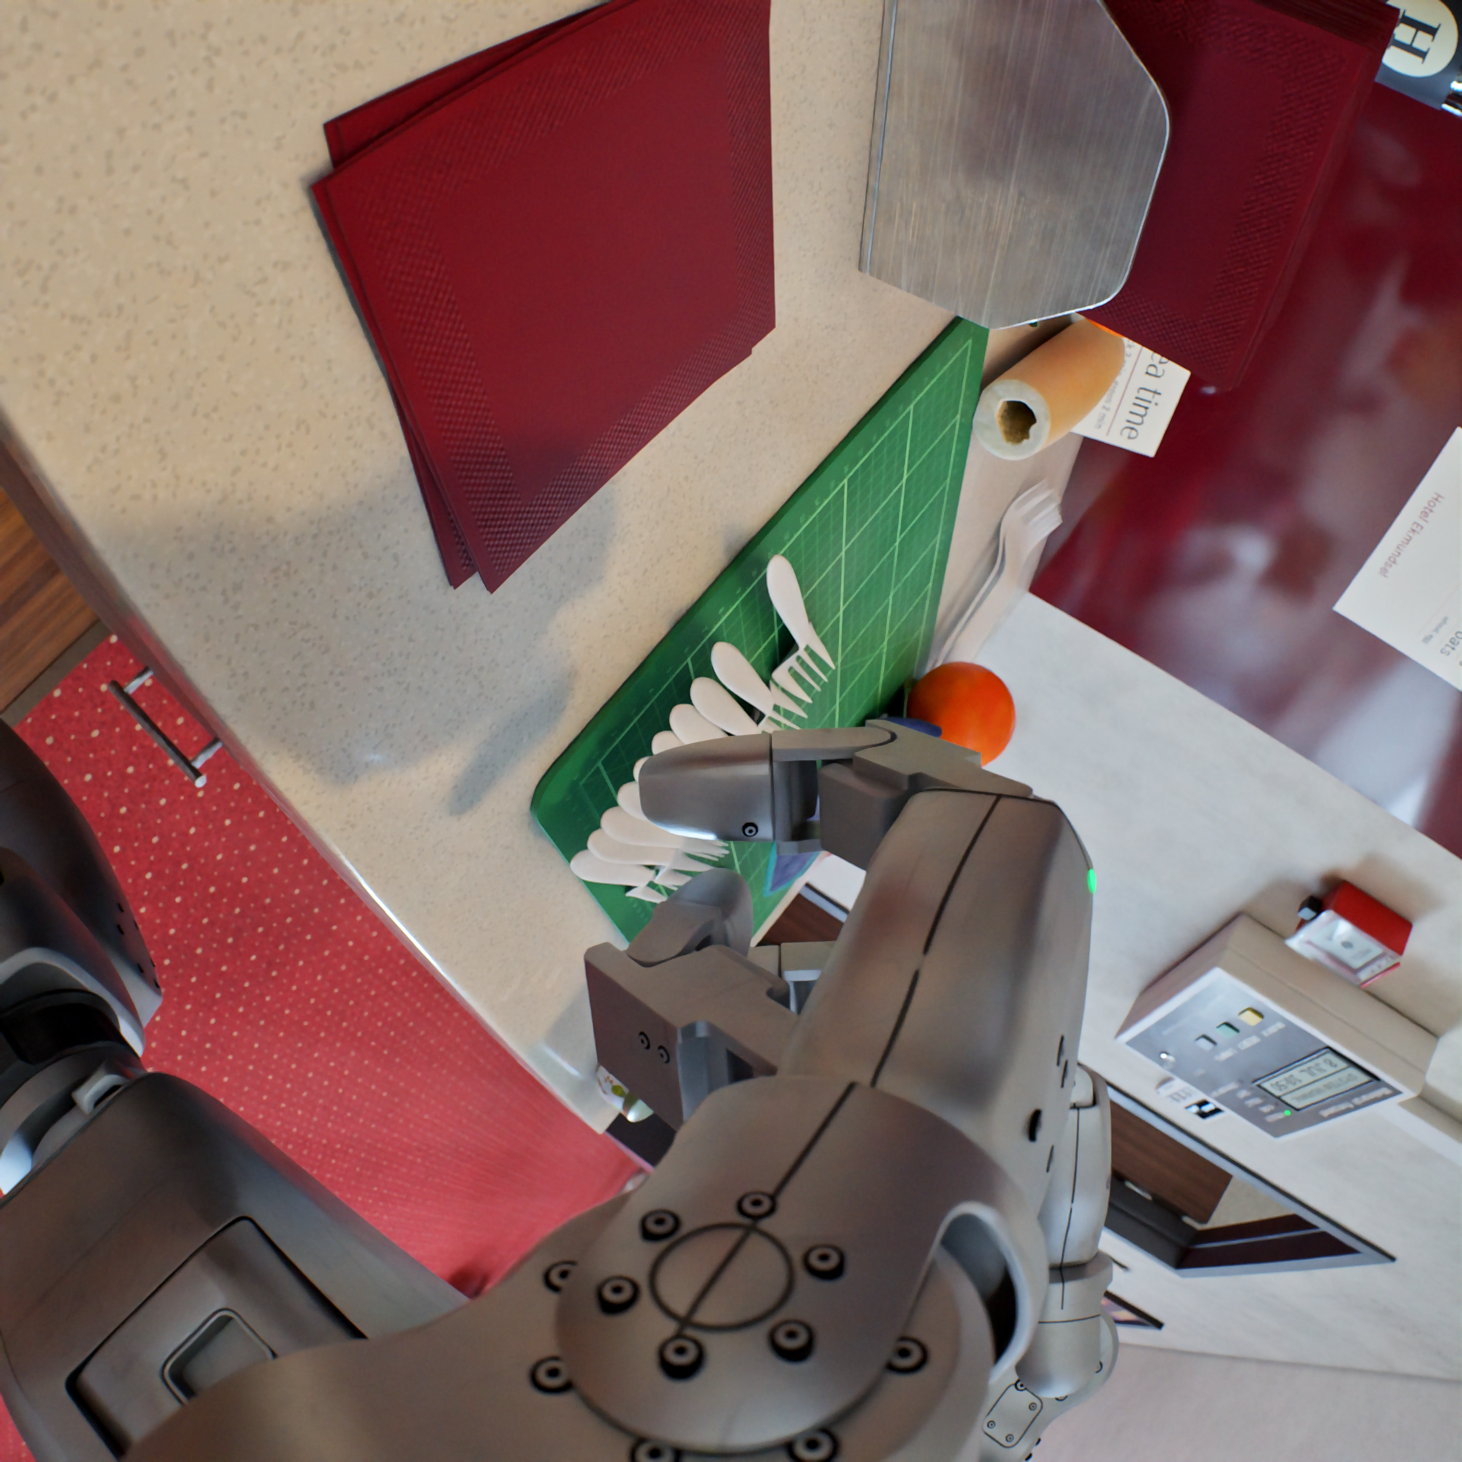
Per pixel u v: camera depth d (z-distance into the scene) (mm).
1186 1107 1580
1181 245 258
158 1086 304
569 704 313
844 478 393
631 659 332
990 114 242
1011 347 499
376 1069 2446
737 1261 94
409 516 205
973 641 782
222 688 183
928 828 174
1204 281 262
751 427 313
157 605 159
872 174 280
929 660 750
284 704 202
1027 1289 112
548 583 265
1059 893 160
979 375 467
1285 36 194
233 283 138
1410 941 959
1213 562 803
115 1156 277
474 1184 3757
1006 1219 112
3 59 89
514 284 184
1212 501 760
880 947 151
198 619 169
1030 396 471
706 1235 99
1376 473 640
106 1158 276
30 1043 323
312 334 157
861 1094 122
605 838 338
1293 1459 2147
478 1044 2968
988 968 143
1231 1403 2672
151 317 129
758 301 263
